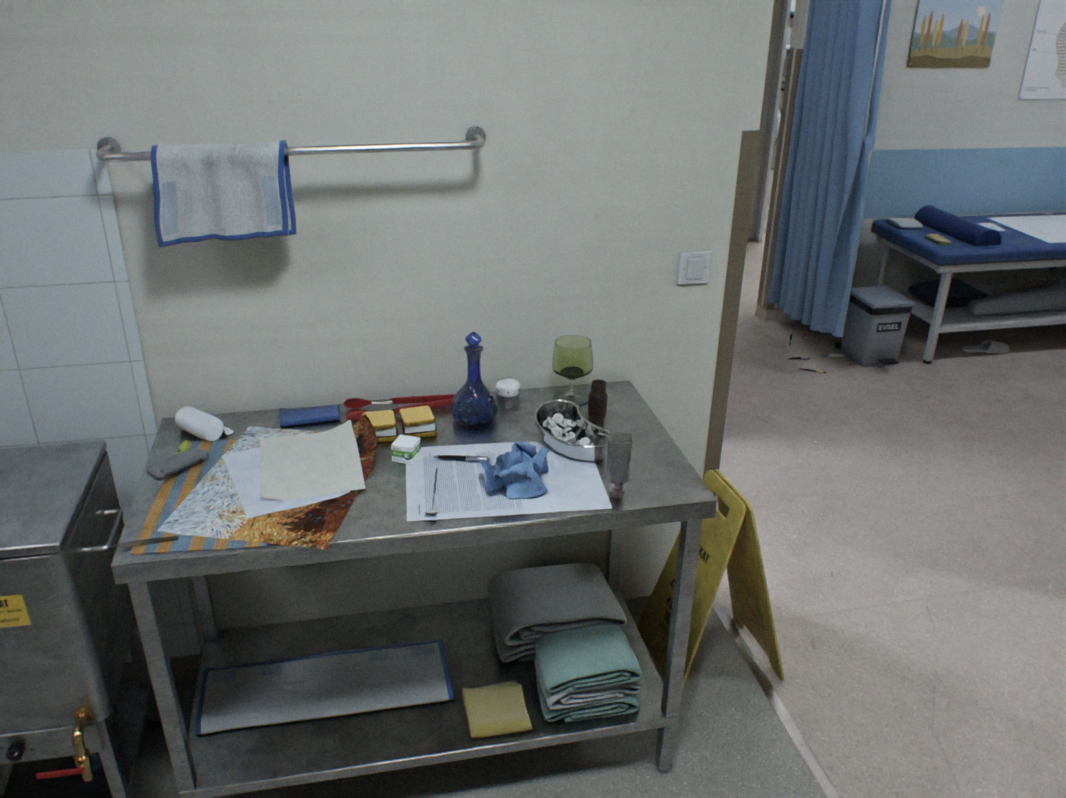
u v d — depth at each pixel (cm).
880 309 438.8
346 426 207.1
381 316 216.9
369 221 206.2
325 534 171.4
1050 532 321.4
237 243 202.0
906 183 489.0
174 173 180.1
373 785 219.0
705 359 241.6
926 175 489.4
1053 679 253.7
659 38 201.8
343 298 212.9
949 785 220.2
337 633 240.2
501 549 254.9
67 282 197.1
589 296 226.2
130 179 191.2
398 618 246.2
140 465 219.8
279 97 190.5
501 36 194.6
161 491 184.1
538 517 177.8
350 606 252.6
